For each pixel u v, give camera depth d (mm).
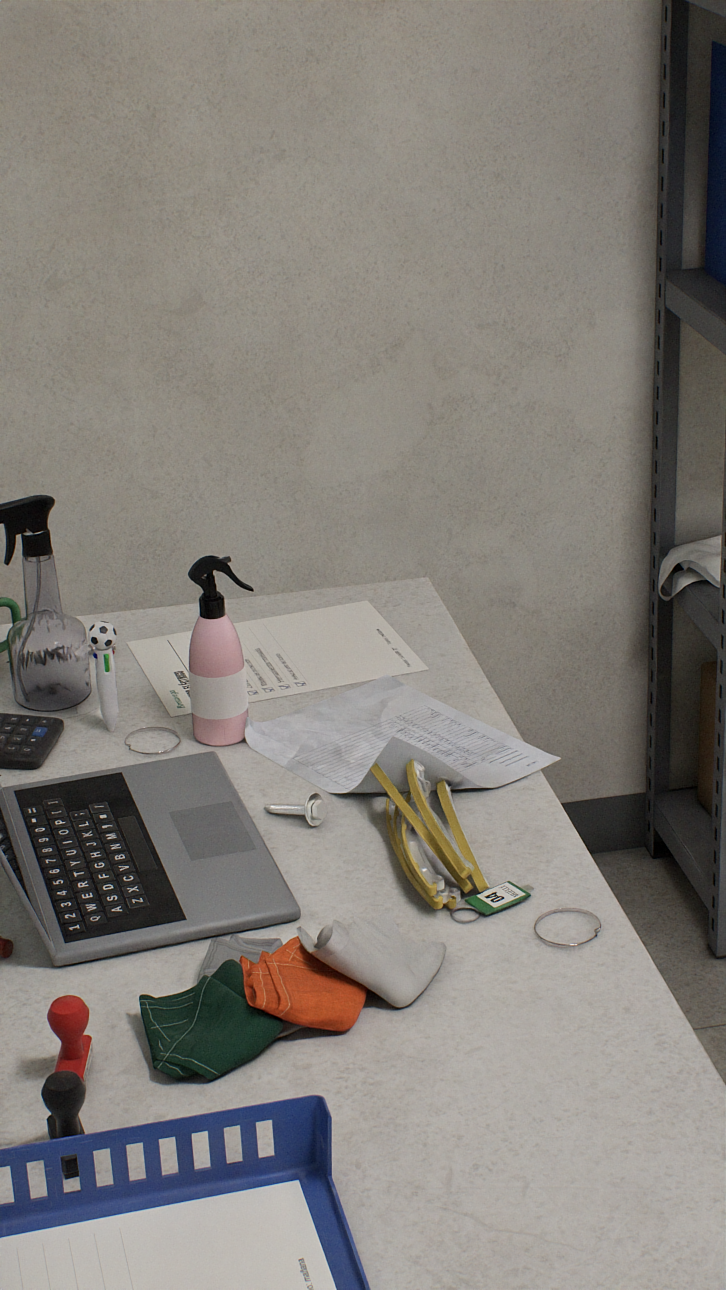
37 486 3018
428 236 2980
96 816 2079
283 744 2239
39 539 2271
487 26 2879
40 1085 1716
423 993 1813
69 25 2775
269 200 2917
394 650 2440
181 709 2322
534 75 2918
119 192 2874
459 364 3065
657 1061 1713
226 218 2915
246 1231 1539
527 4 2877
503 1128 1643
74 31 2779
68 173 2851
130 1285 1493
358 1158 1617
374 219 2956
